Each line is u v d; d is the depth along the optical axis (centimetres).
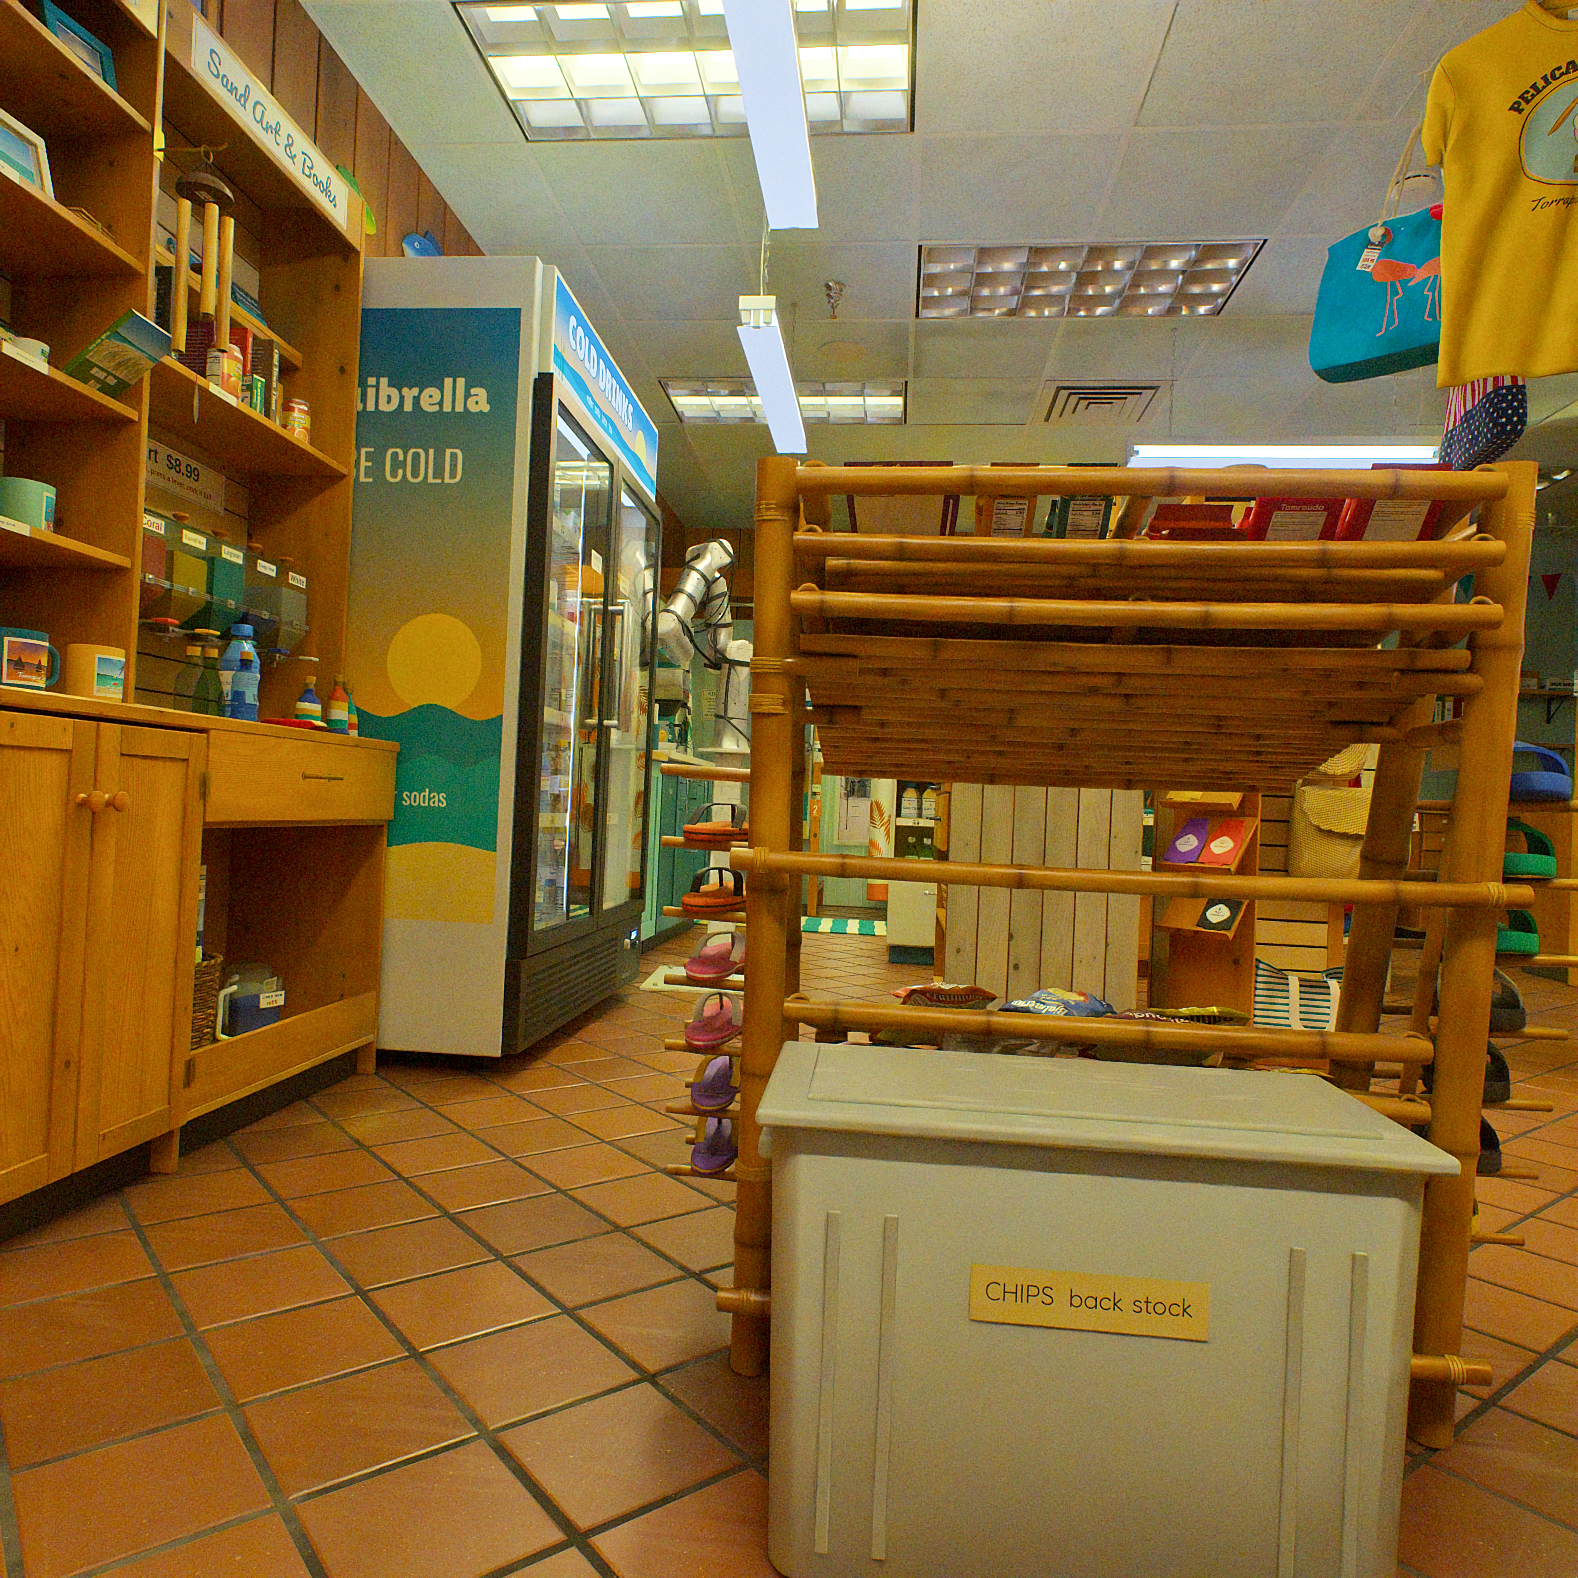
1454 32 278.7
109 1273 151.3
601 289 434.3
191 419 229.9
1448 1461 120.1
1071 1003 174.2
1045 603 115.6
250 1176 190.7
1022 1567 94.6
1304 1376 92.3
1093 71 297.5
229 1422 117.2
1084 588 125.5
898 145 333.4
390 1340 135.8
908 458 623.0
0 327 185.3
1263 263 394.6
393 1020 266.1
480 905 264.3
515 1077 265.1
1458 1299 120.6
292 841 265.8
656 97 315.2
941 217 372.8
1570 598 734.0
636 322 462.5
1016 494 116.9
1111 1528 93.9
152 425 233.9
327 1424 117.5
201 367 230.1
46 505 182.9
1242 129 319.0
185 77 221.8
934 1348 95.1
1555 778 119.1
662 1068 280.3
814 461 119.3
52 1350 130.6
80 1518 101.3
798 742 143.3
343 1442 114.4
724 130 330.7
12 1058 153.0
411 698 267.2
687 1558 99.0
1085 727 142.6
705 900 134.4
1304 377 490.1
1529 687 714.0
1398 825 136.2
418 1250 162.7
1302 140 323.6
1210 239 378.7
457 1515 103.6
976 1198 94.6
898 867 121.0
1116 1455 93.8
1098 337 458.8
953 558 117.3
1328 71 294.4
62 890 160.5
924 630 138.7
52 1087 160.1
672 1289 153.2
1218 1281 92.8
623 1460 113.2
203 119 235.3
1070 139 327.4
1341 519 120.9
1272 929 335.7
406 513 268.3
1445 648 118.8
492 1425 118.4
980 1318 94.5
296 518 267.3
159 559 209.5
